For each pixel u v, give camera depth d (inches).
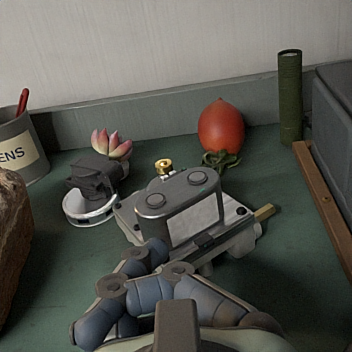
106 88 20.88
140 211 10.84
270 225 13.32
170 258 10.95
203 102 19.36
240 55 18.78
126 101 19.99
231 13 17.78
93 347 6.10
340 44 17.79
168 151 19.46
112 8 18.48
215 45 18.70
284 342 5.04
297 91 15.88
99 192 15.83
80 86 21.05
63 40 19.75
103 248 14.27
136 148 20.54
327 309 10.17
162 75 19.97
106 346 5.46
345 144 11.34
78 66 20.42
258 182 15.56
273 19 17.64
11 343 11.55
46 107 21.73
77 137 21.73
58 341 11.23
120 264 8.70
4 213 12.48
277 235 12.84
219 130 16.02
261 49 18.47
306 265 11.54
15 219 13.48
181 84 20.08
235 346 4.81
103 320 6.31
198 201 10.96
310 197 14.08
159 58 19.49
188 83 19.99
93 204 15.79
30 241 15.66
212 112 16.46
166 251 9.55
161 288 6.95
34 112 21.46
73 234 15.41
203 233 11.52
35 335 11.60
